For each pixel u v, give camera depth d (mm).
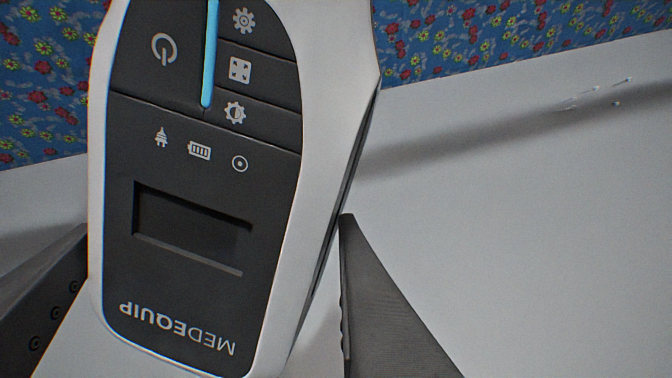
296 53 73
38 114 504
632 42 676
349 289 91
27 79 468
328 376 365
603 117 564
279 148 83
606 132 545
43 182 534
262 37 73
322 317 400
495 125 564
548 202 476
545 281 413
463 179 504
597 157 517
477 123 568
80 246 115
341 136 83
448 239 450
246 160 85
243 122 82
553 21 616
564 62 650
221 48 76
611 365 359
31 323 96
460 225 461
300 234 91
